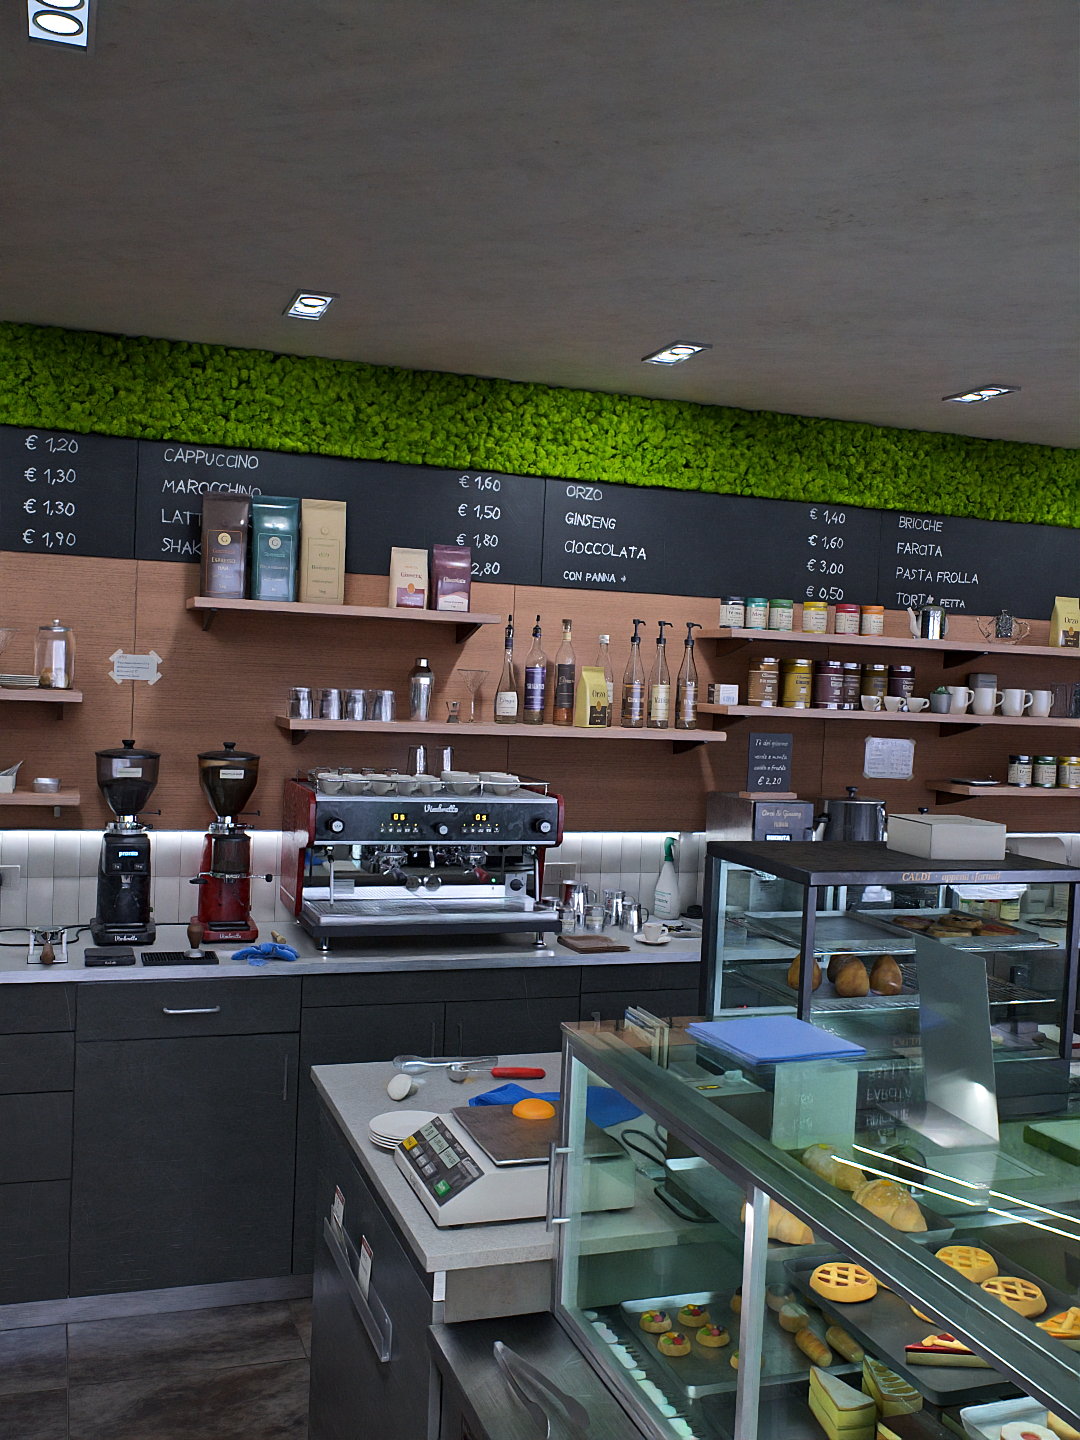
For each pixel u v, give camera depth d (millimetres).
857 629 4849
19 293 3669
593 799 4709
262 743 4319
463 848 4120
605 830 4731
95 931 3902
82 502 4096
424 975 3930
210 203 2877
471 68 2174
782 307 3483
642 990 4175
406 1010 3917
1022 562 5249
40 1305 3689
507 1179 2048
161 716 4211
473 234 3009
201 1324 3745
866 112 2273
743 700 4882
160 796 4223
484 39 2071
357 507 4376
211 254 3241
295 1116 3825
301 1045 3821
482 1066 2873
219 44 2126
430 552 4464
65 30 2080
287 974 3777
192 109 2384
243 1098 3774
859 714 4734
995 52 2036
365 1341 2342
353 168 2638
